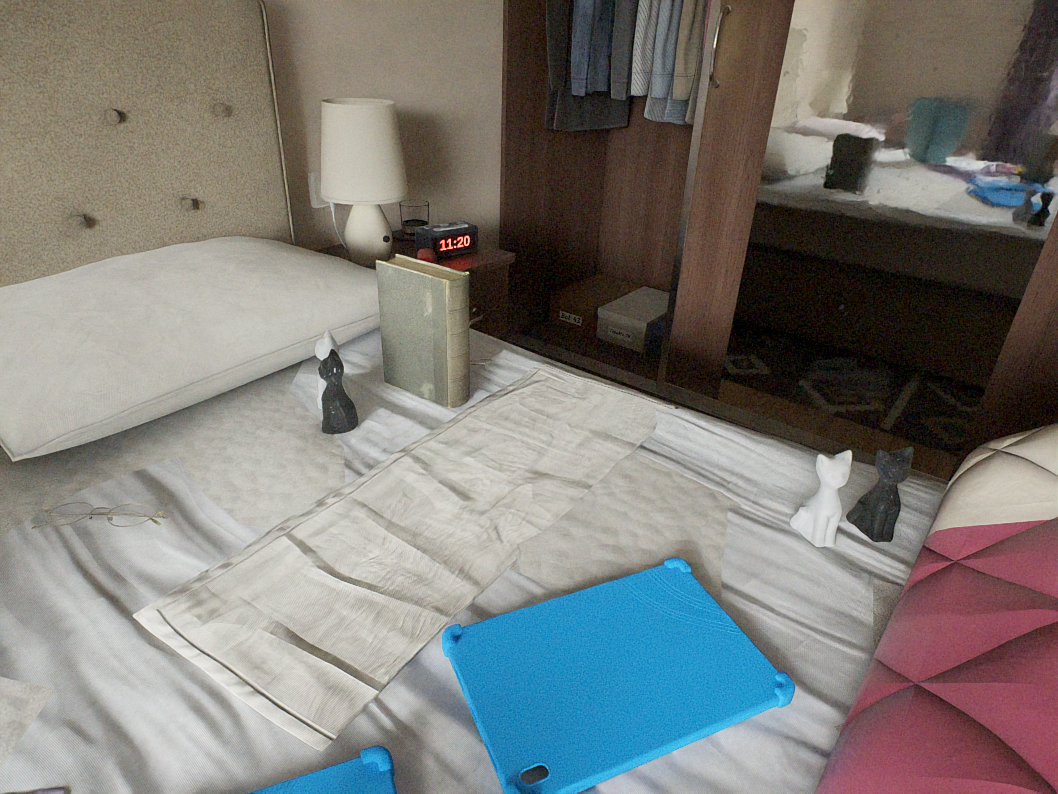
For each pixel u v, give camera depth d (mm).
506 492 825
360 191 1486
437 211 2048
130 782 501
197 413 962
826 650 633
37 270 1210
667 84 1873
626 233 2664
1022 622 520
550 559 726
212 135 1362
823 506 744
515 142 2167
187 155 1335
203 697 566
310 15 1539
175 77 1275
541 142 2269
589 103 2228
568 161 2421
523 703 556
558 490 833
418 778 512
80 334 873
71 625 627
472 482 841
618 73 1936
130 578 681
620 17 1878
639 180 2549
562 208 2485
